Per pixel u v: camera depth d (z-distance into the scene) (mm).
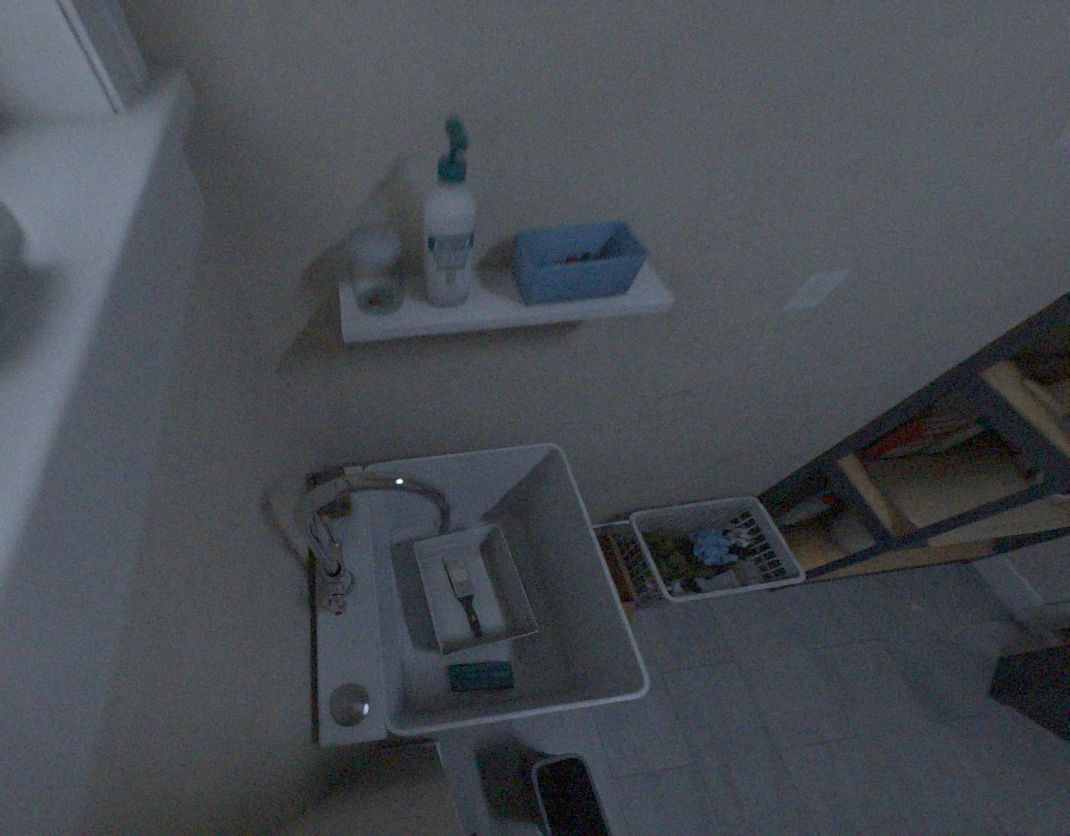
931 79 488
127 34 339
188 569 354
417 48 406
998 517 1204
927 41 456
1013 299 841
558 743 1382
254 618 487
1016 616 1572
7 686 144
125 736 255
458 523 1161
